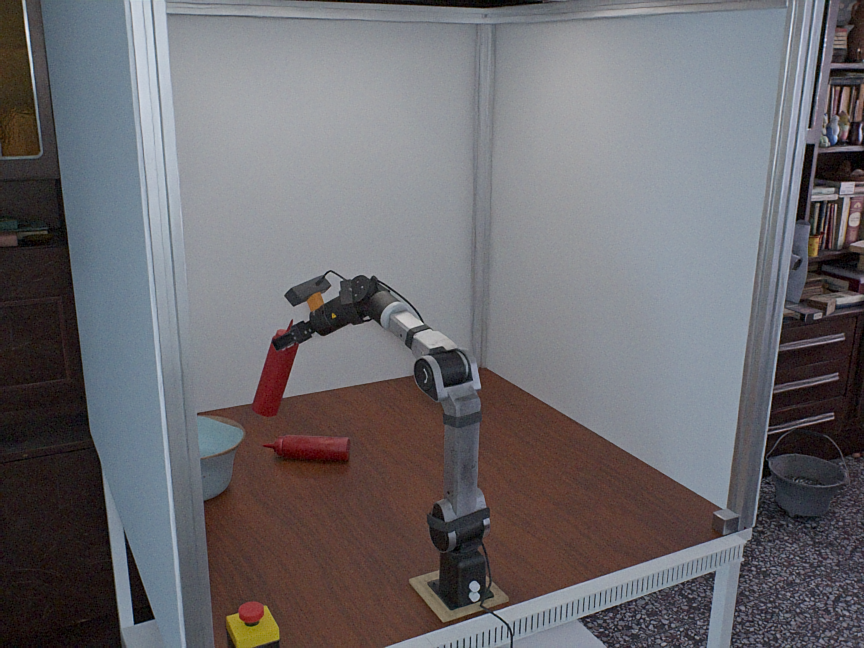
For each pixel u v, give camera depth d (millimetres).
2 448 2276
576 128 2135
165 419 1133
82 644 2530
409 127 2396
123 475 1630
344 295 1609
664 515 1826
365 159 2360
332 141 2302
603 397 2177
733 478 1761
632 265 2015
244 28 2120
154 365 1124
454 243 2563
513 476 1990
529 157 2332
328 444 2035
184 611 1220
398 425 2259
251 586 1566
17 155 2231
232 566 1627
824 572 3033
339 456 2035
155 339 1099
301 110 2241
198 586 1224
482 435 2204
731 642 2663
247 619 1358
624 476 1995
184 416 1150
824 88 3427
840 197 3789
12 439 2329
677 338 1912
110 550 2454
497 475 1994
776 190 1575
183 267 1091
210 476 1838
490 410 2361
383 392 2480
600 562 1653
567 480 1973
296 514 1814
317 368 2459
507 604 1523
